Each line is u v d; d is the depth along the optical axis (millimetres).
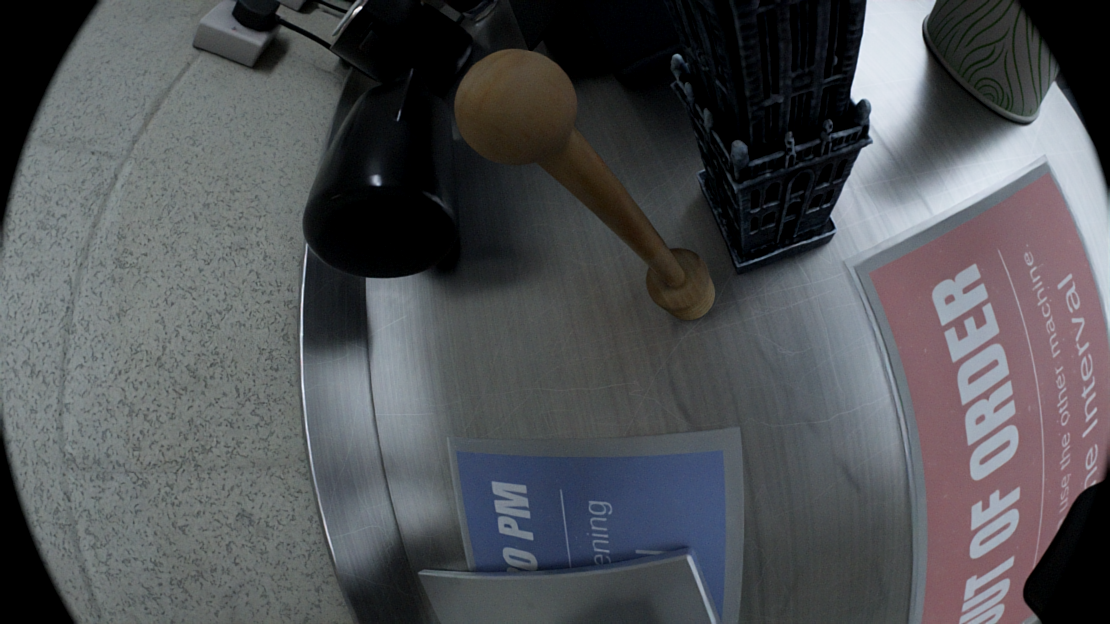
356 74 286
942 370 61
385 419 220
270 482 152
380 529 196
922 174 65
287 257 208
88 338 55
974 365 52
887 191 75
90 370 55
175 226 121
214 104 140
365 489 200
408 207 133
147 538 60
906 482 64
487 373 166
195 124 127
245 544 117
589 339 138
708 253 114
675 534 108
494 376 164
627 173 134
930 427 61
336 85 274
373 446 220
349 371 223
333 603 147
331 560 157
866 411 78
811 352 91
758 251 93
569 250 147
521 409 153
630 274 130
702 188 104
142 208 94
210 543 97
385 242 154
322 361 205
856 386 81
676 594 95
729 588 92
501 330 164
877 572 61
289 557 139
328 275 227
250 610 96
